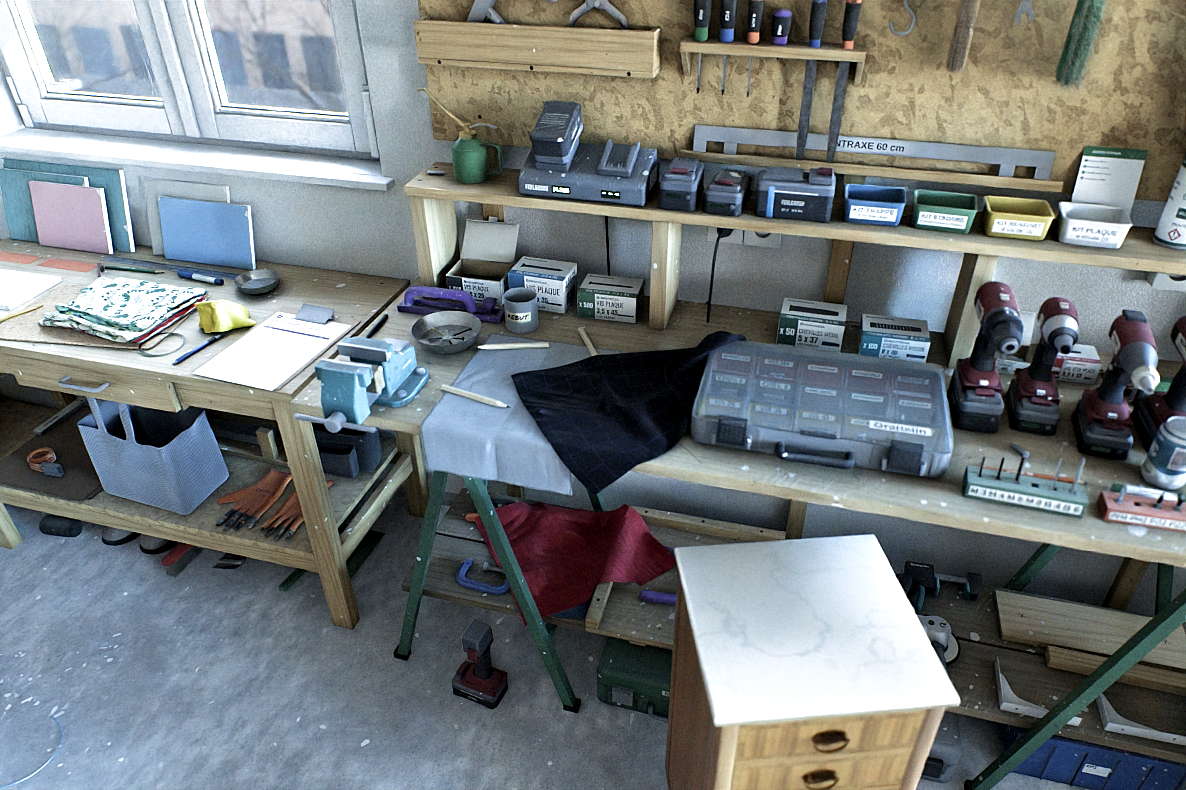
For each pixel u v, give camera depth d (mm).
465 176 1831
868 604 1339
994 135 1610
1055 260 1544
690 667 1405
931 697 1197
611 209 1729
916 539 2246
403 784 1905
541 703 2077
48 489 2329
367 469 2383
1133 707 1766
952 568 2267
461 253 2142
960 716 2039
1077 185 1601
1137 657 1534
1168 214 1524
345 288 2177
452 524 2240
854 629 1298
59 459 2439
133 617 2311
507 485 2510
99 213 2315
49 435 2535
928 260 1825
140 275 2248
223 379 1819
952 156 1642
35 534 2584
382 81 1943
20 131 2404
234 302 2118
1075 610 1964
